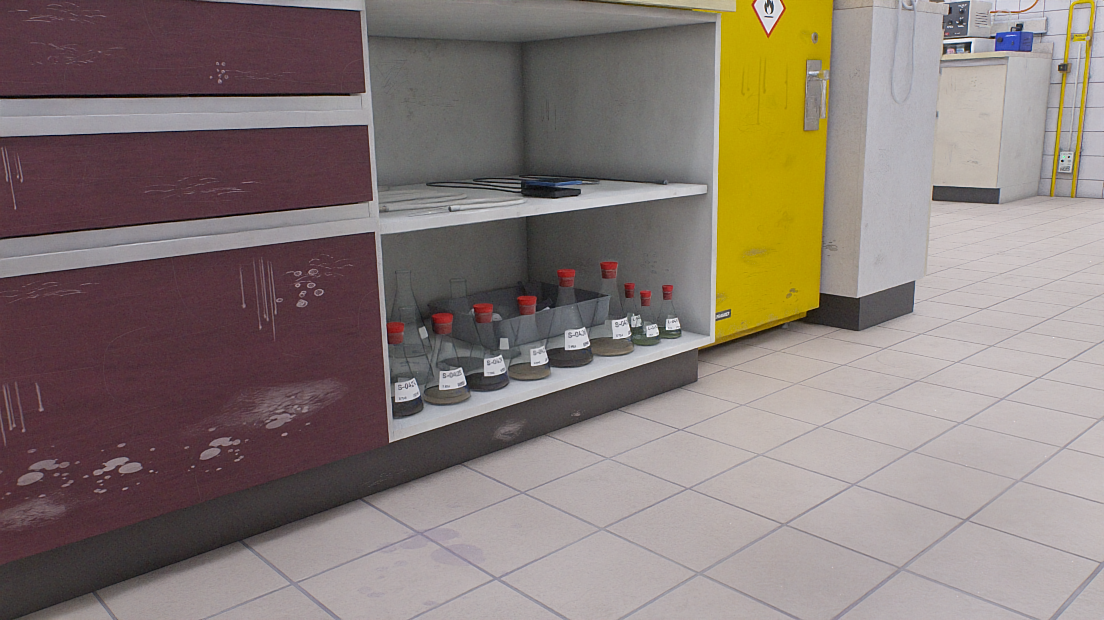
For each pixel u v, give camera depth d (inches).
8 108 40.07
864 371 83.13
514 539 52.22
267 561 50.39
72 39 40.85
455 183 83.94
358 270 52.88
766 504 56.00
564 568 48.78
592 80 84.43
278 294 49.64
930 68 99.61
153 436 46.11
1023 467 60.74
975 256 142.51
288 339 50.47
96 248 42.76
